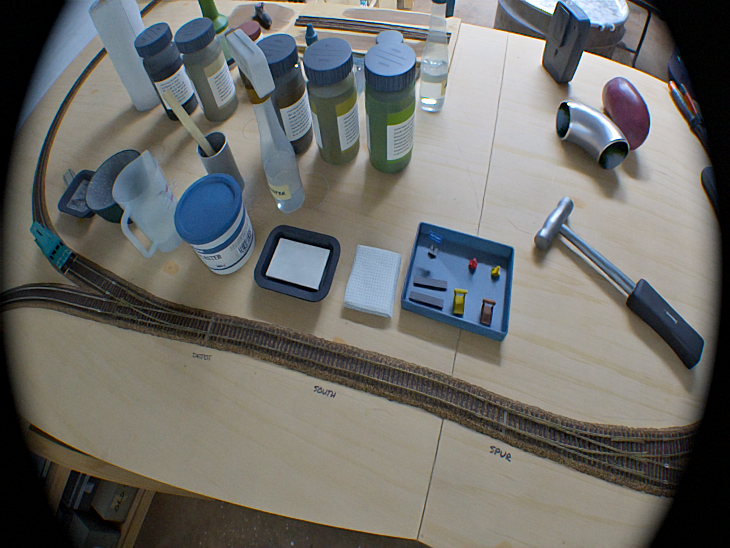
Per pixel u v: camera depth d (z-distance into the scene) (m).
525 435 0.375
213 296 0.505
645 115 0.517
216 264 0.496
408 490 0.366
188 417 0.423
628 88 0.536
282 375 0.440
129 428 0.421
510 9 1.331
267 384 0.436
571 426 0.371
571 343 0.423
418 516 0.353
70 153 0.731
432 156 0.599
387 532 0.349
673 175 0.538
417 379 0.415
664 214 0.501
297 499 0.371
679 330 0.384
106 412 0.432
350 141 0.574
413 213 0.544
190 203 0.483
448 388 0.407
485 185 0.558
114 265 0.552
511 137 0.606
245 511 1.281
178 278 0.526
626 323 0.426
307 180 0.598
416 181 0.575
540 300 0.455
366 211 0.554
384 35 0.604
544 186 0.547
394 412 0.407
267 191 0.595
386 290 0.467
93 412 0.433
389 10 0.842
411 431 0.395
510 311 0.452
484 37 0.772
